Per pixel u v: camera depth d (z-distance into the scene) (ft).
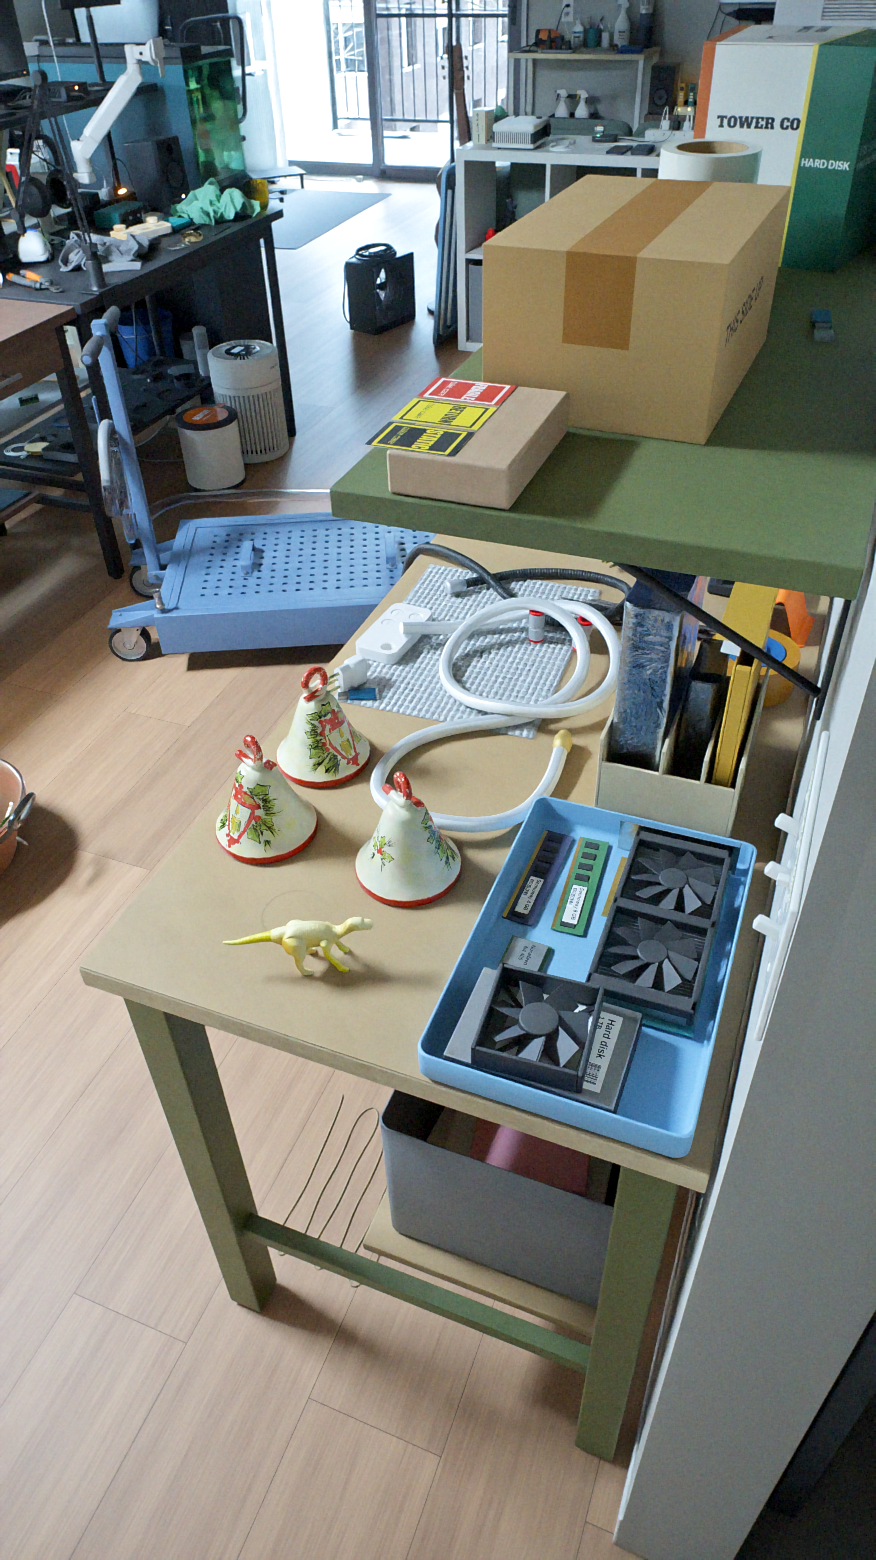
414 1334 4.722
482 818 3.556
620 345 2.356
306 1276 4.936
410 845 3.304
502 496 2.166
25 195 8.754
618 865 3.442
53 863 7.130
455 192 13.846
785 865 2.941
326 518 9.694
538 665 4.389
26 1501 4.267
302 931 3.081
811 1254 2.325
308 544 9.342
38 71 7.978
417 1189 3.936
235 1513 4.215
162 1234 5.112
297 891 3.436
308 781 3.815
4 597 9.931
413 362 14.667
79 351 13.482
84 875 7.033
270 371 11.618
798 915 1.758
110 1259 5.024
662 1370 3.324
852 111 3.175
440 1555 4.089
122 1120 5.600
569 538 2.153
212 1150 3.900
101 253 9.580
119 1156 5.438
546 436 2.327
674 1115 2.758
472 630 4.460
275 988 3.130
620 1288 3.324
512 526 2.185
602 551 2.143
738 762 3.602
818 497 2.195
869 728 1.459
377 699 4.234
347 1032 3.001
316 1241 4.293
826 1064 1.921
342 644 9.136
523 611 4.534
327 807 3.751
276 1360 4.654
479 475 2.156
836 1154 2.073
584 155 12.878
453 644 4.401
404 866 3.328
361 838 3.622
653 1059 2.892
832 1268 2.328
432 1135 4.316
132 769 7.887
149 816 7.473
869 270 3.475
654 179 2.813
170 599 8.637
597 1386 3.868
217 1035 6.005
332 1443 4.397
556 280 2.326
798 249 3.471
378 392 13.807
